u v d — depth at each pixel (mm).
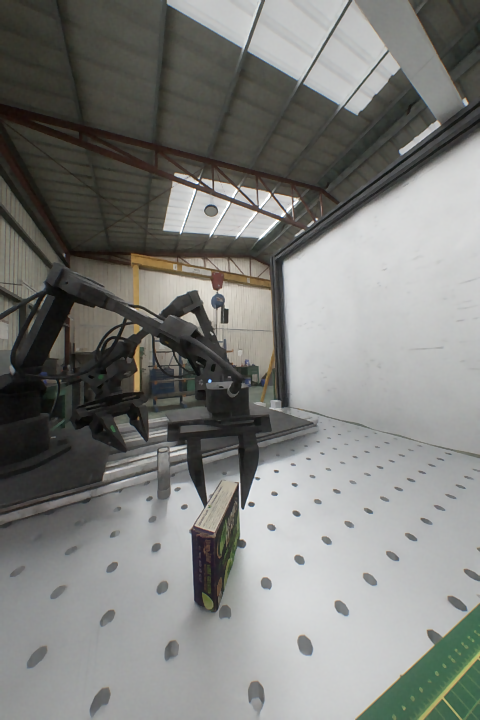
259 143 3915
